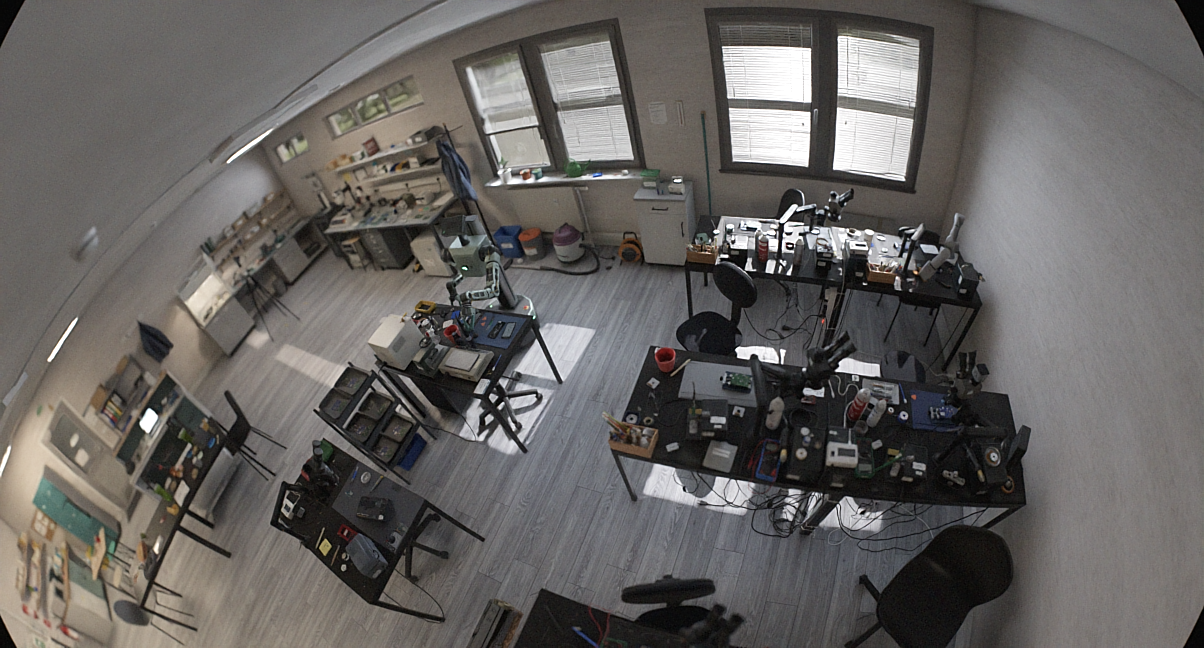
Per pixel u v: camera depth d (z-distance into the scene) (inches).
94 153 6.83
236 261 158.30
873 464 56.58
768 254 99.36
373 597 58.18
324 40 25.02
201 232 174.47
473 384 92.04
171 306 159.87
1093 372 30.29
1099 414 27.20
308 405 142.69
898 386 66.62
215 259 188.88
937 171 92.61
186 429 102.73
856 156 103.92
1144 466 14.08
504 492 101.97
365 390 92.03
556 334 140.34
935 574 46.29
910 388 65.41
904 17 64.87
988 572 36.51
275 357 176.14
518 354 137.44
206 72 11.84
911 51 71.00
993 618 37.87
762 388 62.58
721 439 69.06
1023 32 34.66
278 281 223.74
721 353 96.86
